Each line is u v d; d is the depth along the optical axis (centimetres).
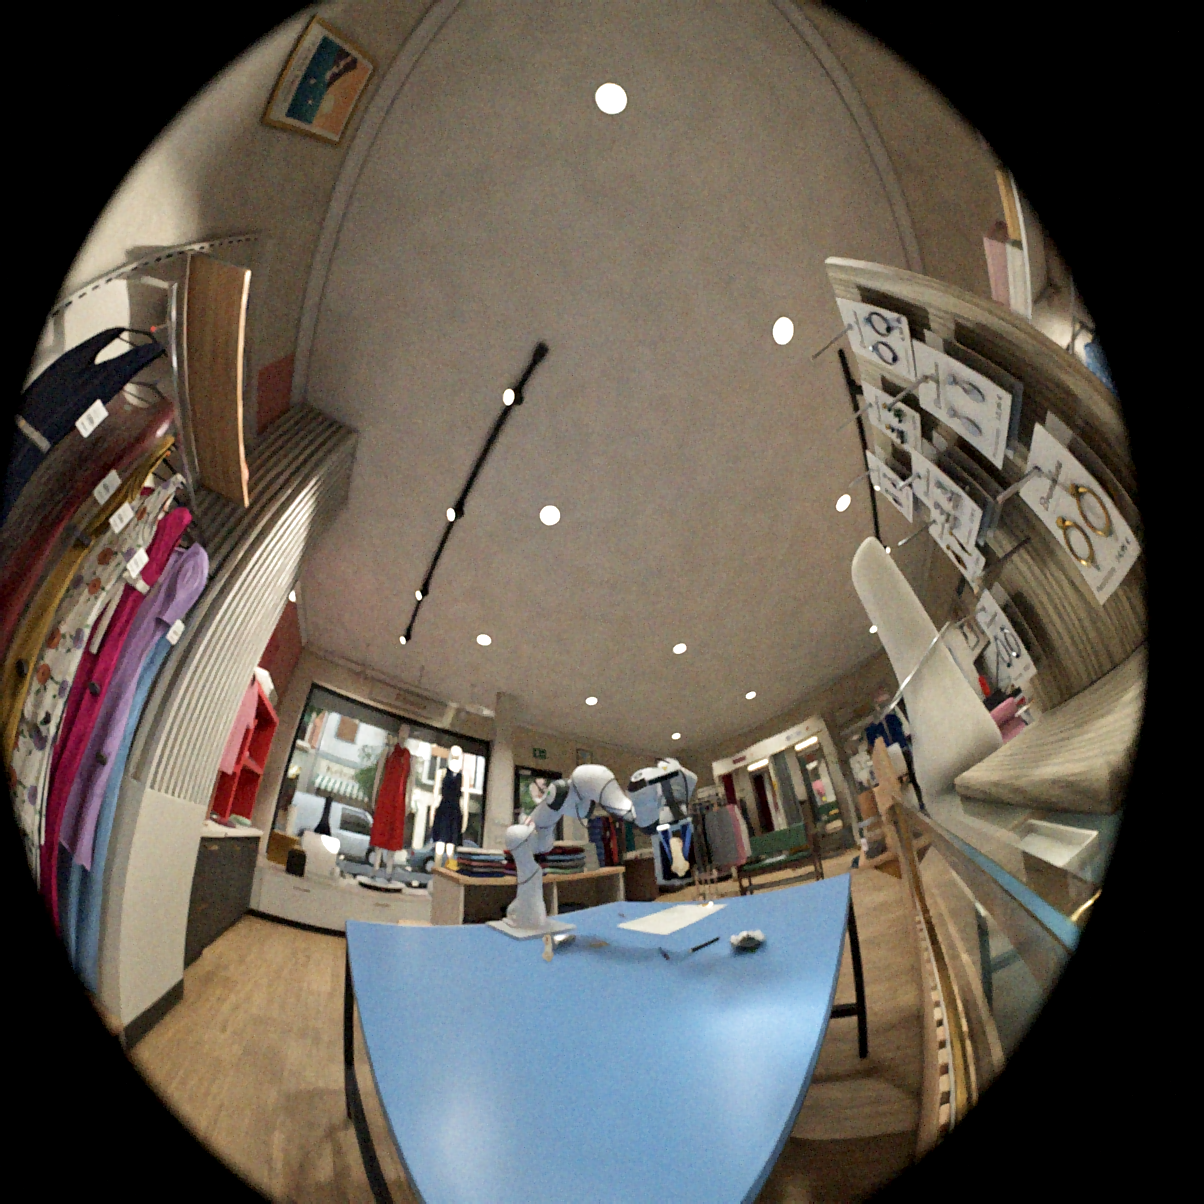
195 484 72.6
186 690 57.7
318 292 94.4
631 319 130.8
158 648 46.0
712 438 180.3
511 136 62.2
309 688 318.5
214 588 73.9
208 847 70.6
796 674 460.4
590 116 56.2
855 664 464.9
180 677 54.5
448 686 418.7
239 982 51.7
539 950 72.5
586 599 295.4
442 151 62.3
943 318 5.6
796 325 119.4
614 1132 11.1
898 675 29.7
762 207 77.3
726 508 221.4
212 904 68.2
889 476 19.5
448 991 41.1
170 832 42.0
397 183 68.5
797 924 51.4
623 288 119.1
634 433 180.1
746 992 32.1
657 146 65.1
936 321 6.2
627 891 471.1
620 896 205.8
